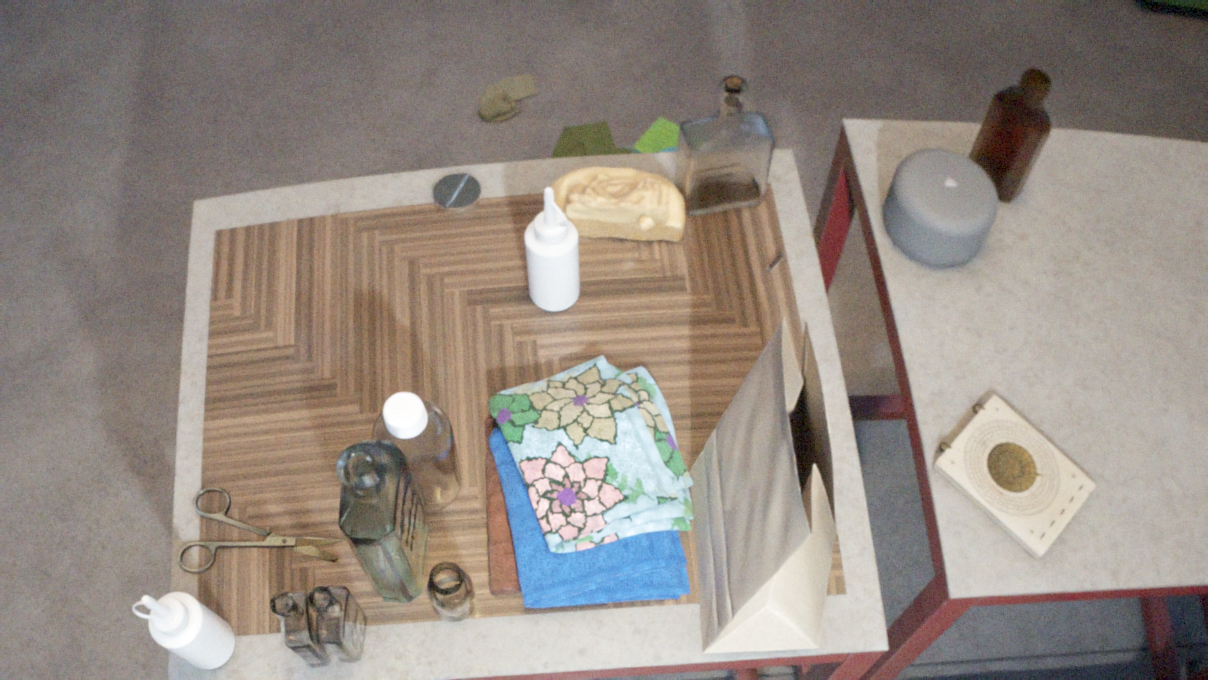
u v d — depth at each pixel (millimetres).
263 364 988
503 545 909
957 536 890
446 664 907
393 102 1950
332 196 1027
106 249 1935
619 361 954
